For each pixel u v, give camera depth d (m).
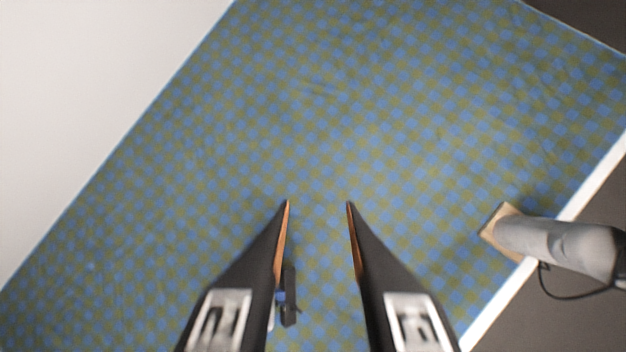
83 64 0.534
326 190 0.627
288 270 0.483
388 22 0.658
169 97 0.729
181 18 0.644
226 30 0.729
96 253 0.700
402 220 0.591
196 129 0.702
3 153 0.520
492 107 0.593
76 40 0.497
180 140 0.706
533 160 0.566
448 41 0.629
